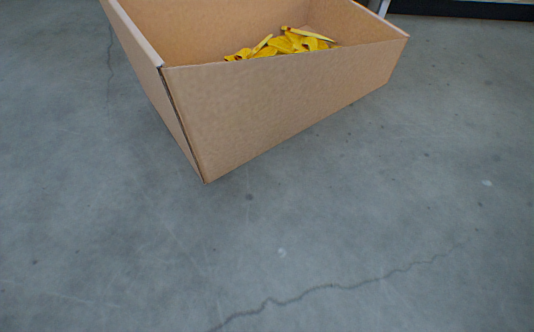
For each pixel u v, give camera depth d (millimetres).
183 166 468
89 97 558
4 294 365
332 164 467
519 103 536
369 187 443
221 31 561
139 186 448
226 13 539
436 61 605
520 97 544
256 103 359
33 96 562
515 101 539
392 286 364
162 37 498
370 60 456
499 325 339
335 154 477
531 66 593
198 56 571
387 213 419
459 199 430
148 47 256
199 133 340
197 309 353
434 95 550
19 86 578
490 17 682
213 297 360
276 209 424
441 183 445
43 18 714
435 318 344
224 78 293
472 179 448
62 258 389
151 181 453
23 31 684
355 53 410
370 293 360
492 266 376
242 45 616
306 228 408
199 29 529
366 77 494
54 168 469
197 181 452
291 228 408
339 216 417
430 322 342
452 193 435
